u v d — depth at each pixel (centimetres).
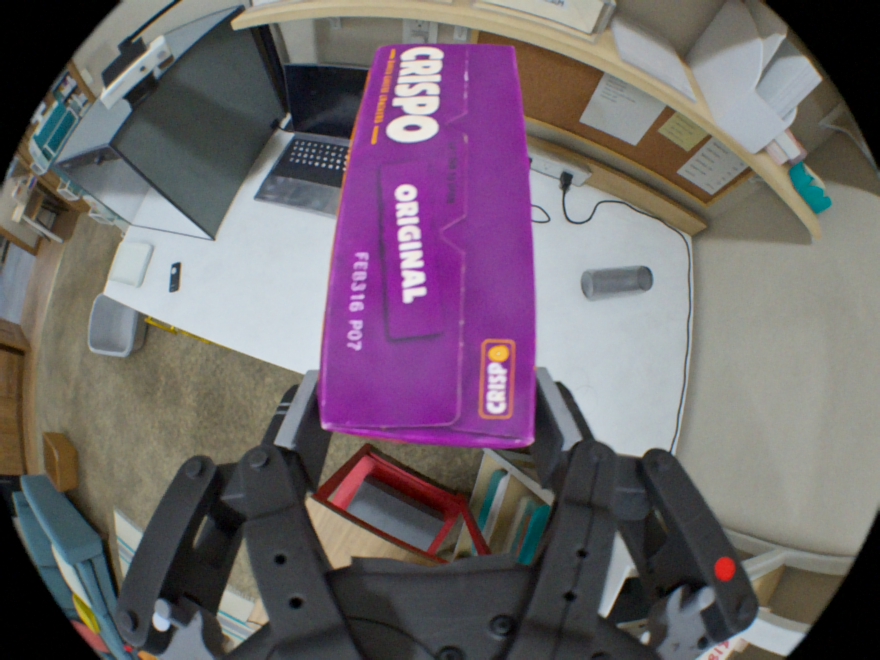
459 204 9.3
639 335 66.5
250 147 61.0
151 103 27.2
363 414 8.9
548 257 67.4
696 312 69.8
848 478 14.1
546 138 65.1
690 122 42.0
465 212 9.3
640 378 64.9
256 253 62.6
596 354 64.8
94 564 72.2
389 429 8.9
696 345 67.6
